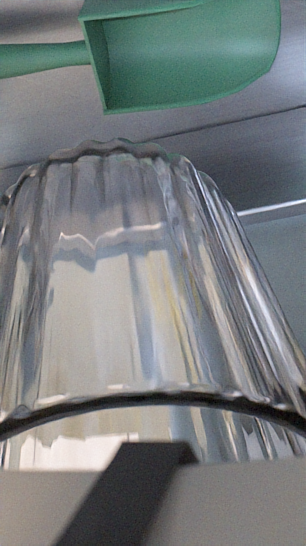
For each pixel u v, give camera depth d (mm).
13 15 454
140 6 405
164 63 461
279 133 479
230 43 461
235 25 458
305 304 392
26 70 432
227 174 458
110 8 408
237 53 460
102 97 434
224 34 461
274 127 485
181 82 452
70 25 458
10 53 430
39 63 430
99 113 497
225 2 449
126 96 447
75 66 476
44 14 454
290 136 473
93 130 505
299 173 441
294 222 448
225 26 458
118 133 507
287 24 460
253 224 456
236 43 461
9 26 458
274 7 451
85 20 402
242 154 471
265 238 443
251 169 456
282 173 445
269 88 487
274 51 462
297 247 430
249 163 461
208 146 487
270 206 425
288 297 399
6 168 525
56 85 484
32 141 511
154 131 506
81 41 433
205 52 461
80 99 490
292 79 484
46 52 430
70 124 502
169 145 498
